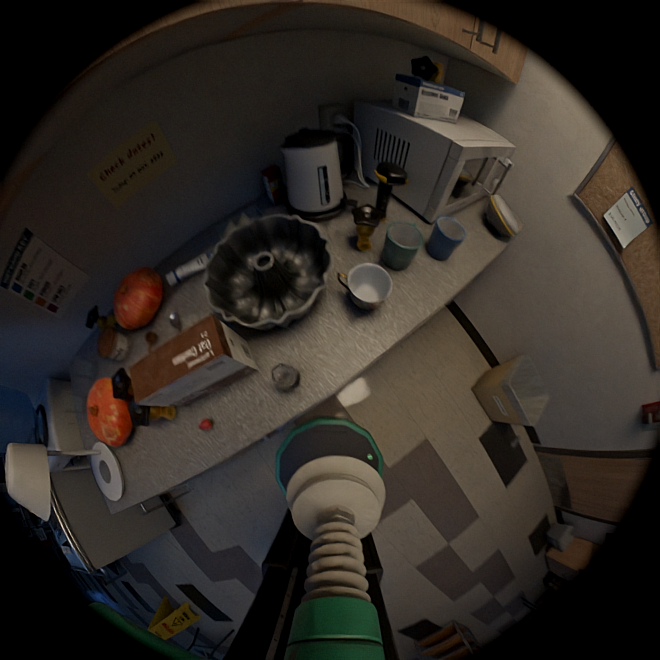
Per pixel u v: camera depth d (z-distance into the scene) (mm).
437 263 472
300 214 523
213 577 828
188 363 275
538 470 919
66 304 344
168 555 868
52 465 257
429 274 464
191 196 446
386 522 991
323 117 408
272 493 1098
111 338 391
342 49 206
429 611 576
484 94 268
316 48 193
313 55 214
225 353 282
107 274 421
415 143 344
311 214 510
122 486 323
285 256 486
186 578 787
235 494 1097
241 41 120
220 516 1040
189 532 978
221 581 817
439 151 312
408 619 569
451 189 389
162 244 503
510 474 970
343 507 62
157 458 365
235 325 452
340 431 975
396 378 1276
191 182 410
